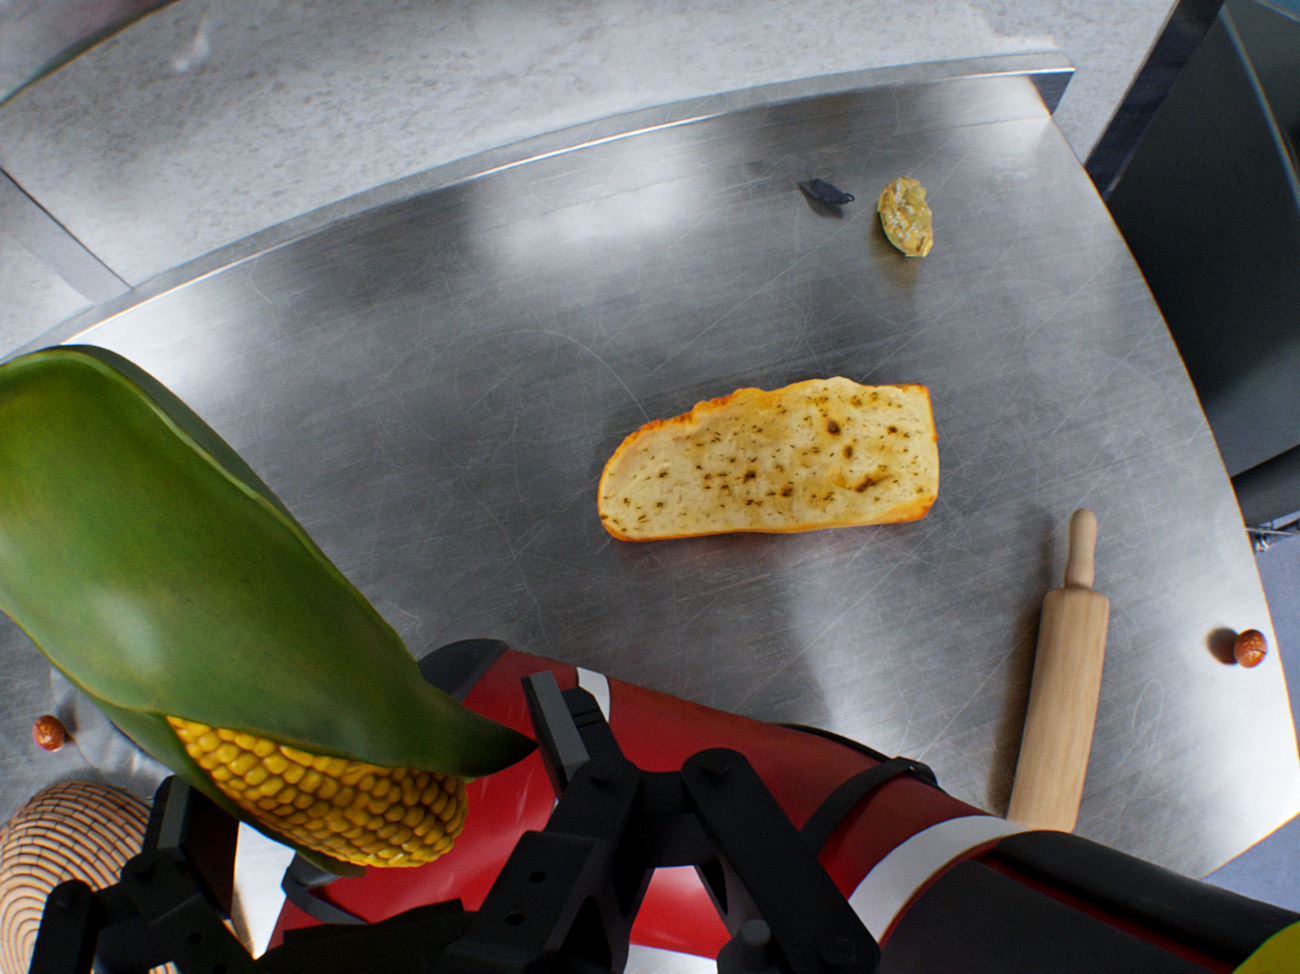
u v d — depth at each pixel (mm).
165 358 535
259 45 344
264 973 95
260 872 440
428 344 520
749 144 521
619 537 447
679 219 533
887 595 463
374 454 504
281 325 533
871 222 525
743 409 461
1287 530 1128
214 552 130
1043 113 539
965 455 481
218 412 520
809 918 105
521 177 496
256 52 348
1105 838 414
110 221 417
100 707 127
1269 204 612
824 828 252
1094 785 423
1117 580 454
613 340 513
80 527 114
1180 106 781
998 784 430
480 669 287
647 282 522
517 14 385
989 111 529
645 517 448
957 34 466
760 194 534
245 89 369
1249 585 444
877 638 457
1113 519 464
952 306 506
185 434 133
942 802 251
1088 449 476
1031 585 458
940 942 171
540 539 484
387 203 482
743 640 462
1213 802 410
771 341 506
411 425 507
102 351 130
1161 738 426
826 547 472
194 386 527
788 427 456
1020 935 152
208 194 435
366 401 513
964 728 440
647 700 302
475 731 167
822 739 319
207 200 440
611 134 484
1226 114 668
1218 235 728
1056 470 474
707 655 461
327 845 151
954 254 516
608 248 530
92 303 480
